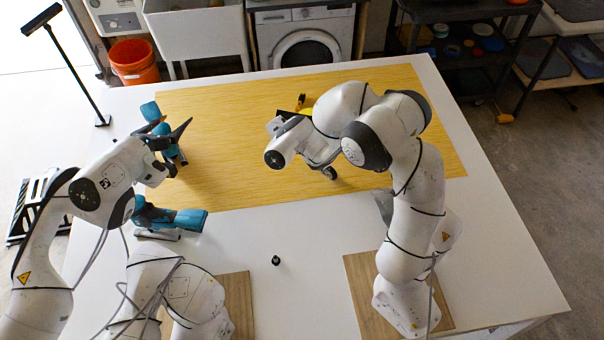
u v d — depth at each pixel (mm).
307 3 2154
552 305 1213
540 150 2639
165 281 794
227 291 1235
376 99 844
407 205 826
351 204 1440
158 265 881
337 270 1288
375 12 2966
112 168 776
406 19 3059
